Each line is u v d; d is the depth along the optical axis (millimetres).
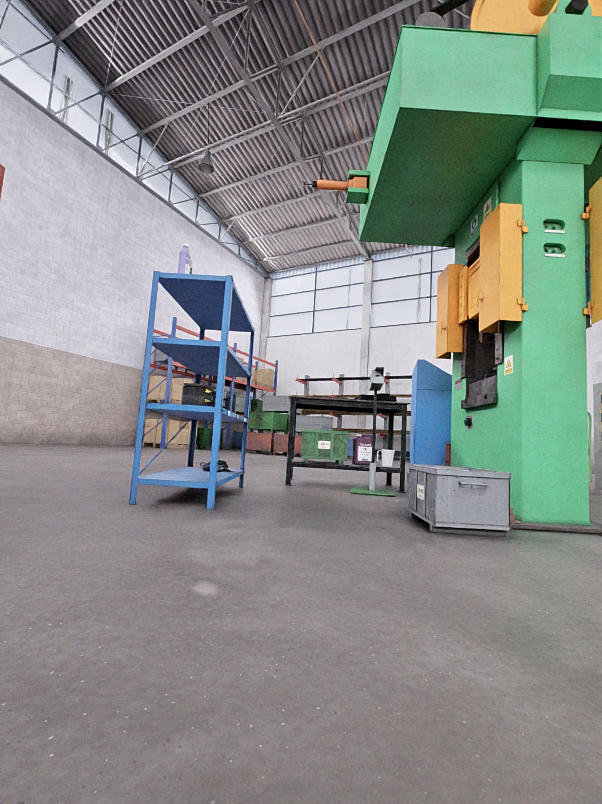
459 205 2886
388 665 662
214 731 490
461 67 2114
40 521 1526
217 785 414
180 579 1000
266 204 13190
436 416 3681
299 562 1203
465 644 751
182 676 597
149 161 11505
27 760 430
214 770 432
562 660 713
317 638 739
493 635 795
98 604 828
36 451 5878
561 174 2275
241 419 2747
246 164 11695
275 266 16524
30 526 1440
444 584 1083
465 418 2778
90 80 9845
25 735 465
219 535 1476
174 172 12180
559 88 2036
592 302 2153
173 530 1511
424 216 3048
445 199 2827
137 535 1405
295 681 602
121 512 1790
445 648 731
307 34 8266
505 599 998
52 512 1702
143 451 7993
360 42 8250
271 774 431
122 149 10686
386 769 447
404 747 482
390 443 3906
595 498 3819
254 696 561
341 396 13919
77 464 4110
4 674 576
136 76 9665
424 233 3286
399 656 693
